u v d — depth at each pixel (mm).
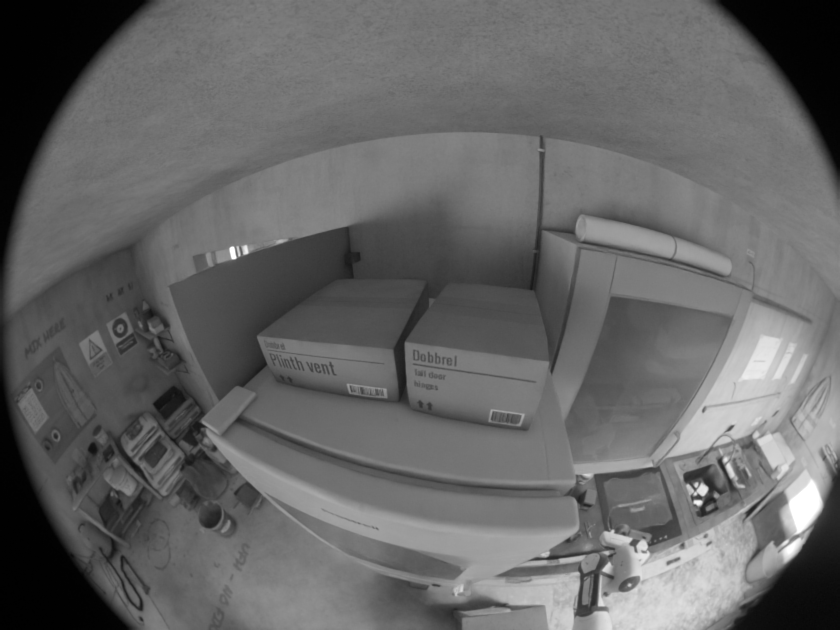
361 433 298
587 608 219
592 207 571
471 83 272
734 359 598
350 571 1117
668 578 532
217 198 776
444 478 247
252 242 848
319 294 494
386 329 350
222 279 331
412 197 672
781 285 337
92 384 724
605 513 794
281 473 231
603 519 768
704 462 791
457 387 293
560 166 541
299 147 545
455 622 698
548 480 226
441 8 98
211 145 307
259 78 162
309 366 343
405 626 741
